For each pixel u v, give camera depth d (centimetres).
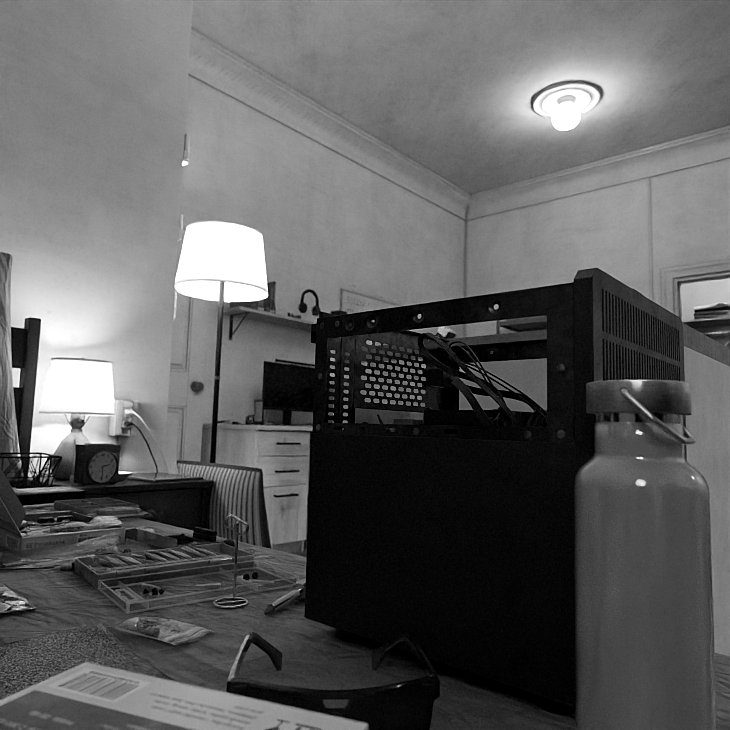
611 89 428.3
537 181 580.0
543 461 40.6
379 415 63.1
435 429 46.9
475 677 46.0
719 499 114.0
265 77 421.9
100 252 206.7
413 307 49.5
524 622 40.4
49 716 24.7
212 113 403.2
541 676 39.3
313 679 44.8
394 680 45.1
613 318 42.4
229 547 84.7
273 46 390.7
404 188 564.6
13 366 175.0
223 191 407.1
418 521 46.8
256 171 429.8
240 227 238.7
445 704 41.4
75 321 199.2
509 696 42.9
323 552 53.2
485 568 42.7
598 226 550.1
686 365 100.7
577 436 39.3
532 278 588.3
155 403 219.6
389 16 359.2
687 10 346.9
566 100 437.7
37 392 189.2
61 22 200.2
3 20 186.7
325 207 482.2
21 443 174.5
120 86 215.0
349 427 52.8
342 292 490.6
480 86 429.2
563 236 571.5
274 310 409.8
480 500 43.5
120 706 25.7
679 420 32.7
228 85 411.3
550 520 39.9
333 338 58.2
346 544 51.5
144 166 220.7
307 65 410.2
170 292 226.4
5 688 41.0
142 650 49.6
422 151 531.8
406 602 46.8
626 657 30.5
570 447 39.5
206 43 385.5
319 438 54.9
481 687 44.3
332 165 490.7
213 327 396.0
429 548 45.9
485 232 628.6
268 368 401.2
